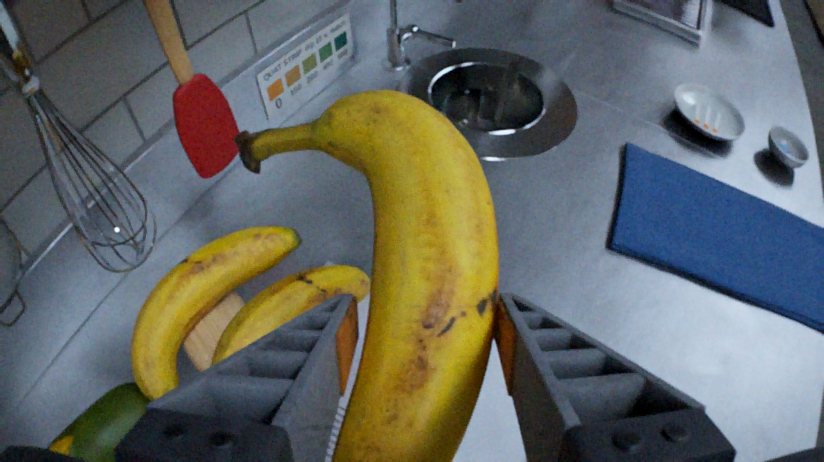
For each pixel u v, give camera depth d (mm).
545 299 365
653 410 74
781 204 419
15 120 244
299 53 473
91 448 235
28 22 220
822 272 354
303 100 519
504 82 558
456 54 580
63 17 244
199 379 78
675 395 68
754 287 349
